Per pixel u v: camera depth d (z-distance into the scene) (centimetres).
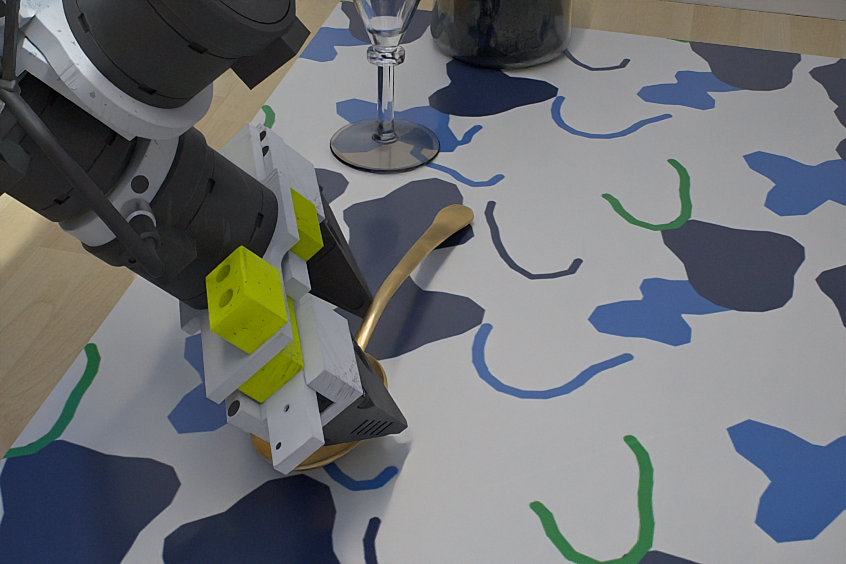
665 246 68.8
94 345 60.6
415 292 64.8
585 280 66.0
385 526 51.5
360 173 74.4
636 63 87.4
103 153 45.1
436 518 51.9
